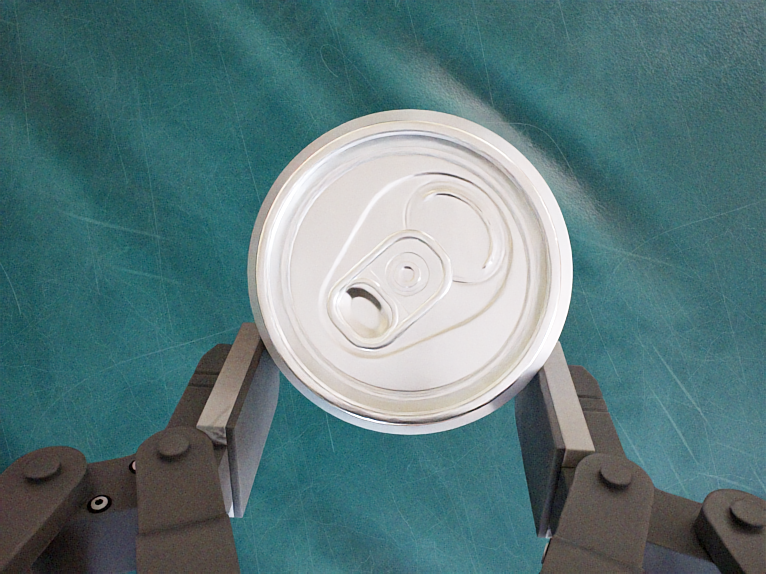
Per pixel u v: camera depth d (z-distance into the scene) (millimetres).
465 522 415
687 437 436
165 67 449
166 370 414
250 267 133
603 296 448
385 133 119
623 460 110
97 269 420
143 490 100
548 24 480
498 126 467
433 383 124
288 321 126
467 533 414
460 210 123
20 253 418
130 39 450
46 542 96
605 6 486
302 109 452
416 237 122
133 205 433
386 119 128
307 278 124
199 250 431
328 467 413
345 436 417
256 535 402
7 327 410
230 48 455
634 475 107
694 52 486
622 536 97
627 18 486
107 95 442
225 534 88
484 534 414
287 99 452
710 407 441
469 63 473
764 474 436
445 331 124
